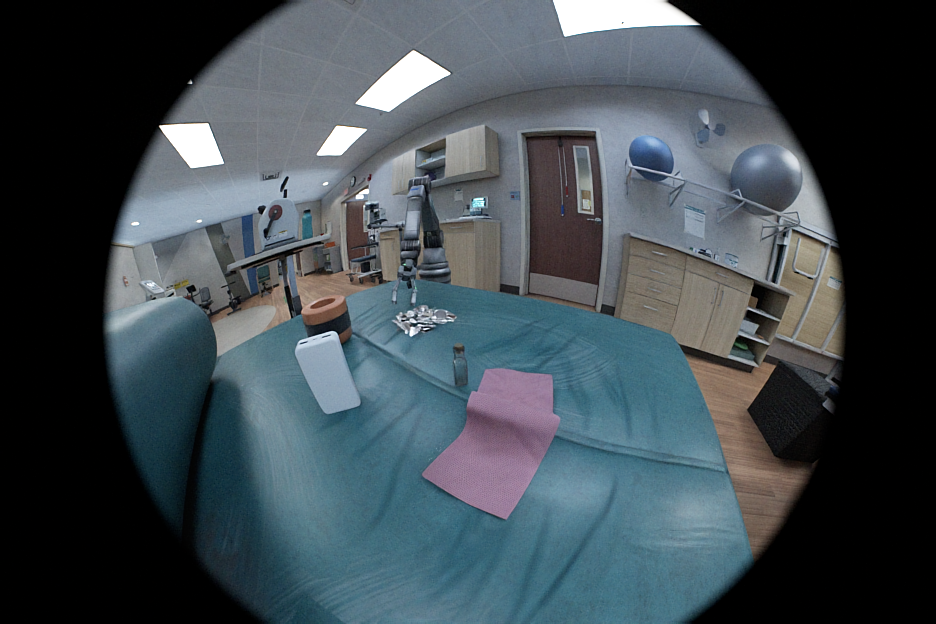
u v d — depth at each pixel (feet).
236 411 0.523
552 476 0.531
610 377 0.995
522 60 2.499
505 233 7.831
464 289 2.617
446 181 7.716
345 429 0.685
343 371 0.738
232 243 9.188
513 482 0.514
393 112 5.511
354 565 0.185
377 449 0.626
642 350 1.205
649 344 1.272
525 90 4.252
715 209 2.494
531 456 0.601
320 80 1.877
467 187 7.872
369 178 10.999
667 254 3.372
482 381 1.036
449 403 0.906
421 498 0.464
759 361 1.684
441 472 0.541
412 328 1.545
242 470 0.278
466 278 7.349
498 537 0.338
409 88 3.899
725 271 2.222
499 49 2.102
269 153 4.142
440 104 5.521
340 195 14.278
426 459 0.618
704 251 2.762
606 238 5.684
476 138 5.662
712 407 1.854
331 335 0.695
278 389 0.808
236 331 5.319
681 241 3.903
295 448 0.508
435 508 0.434
